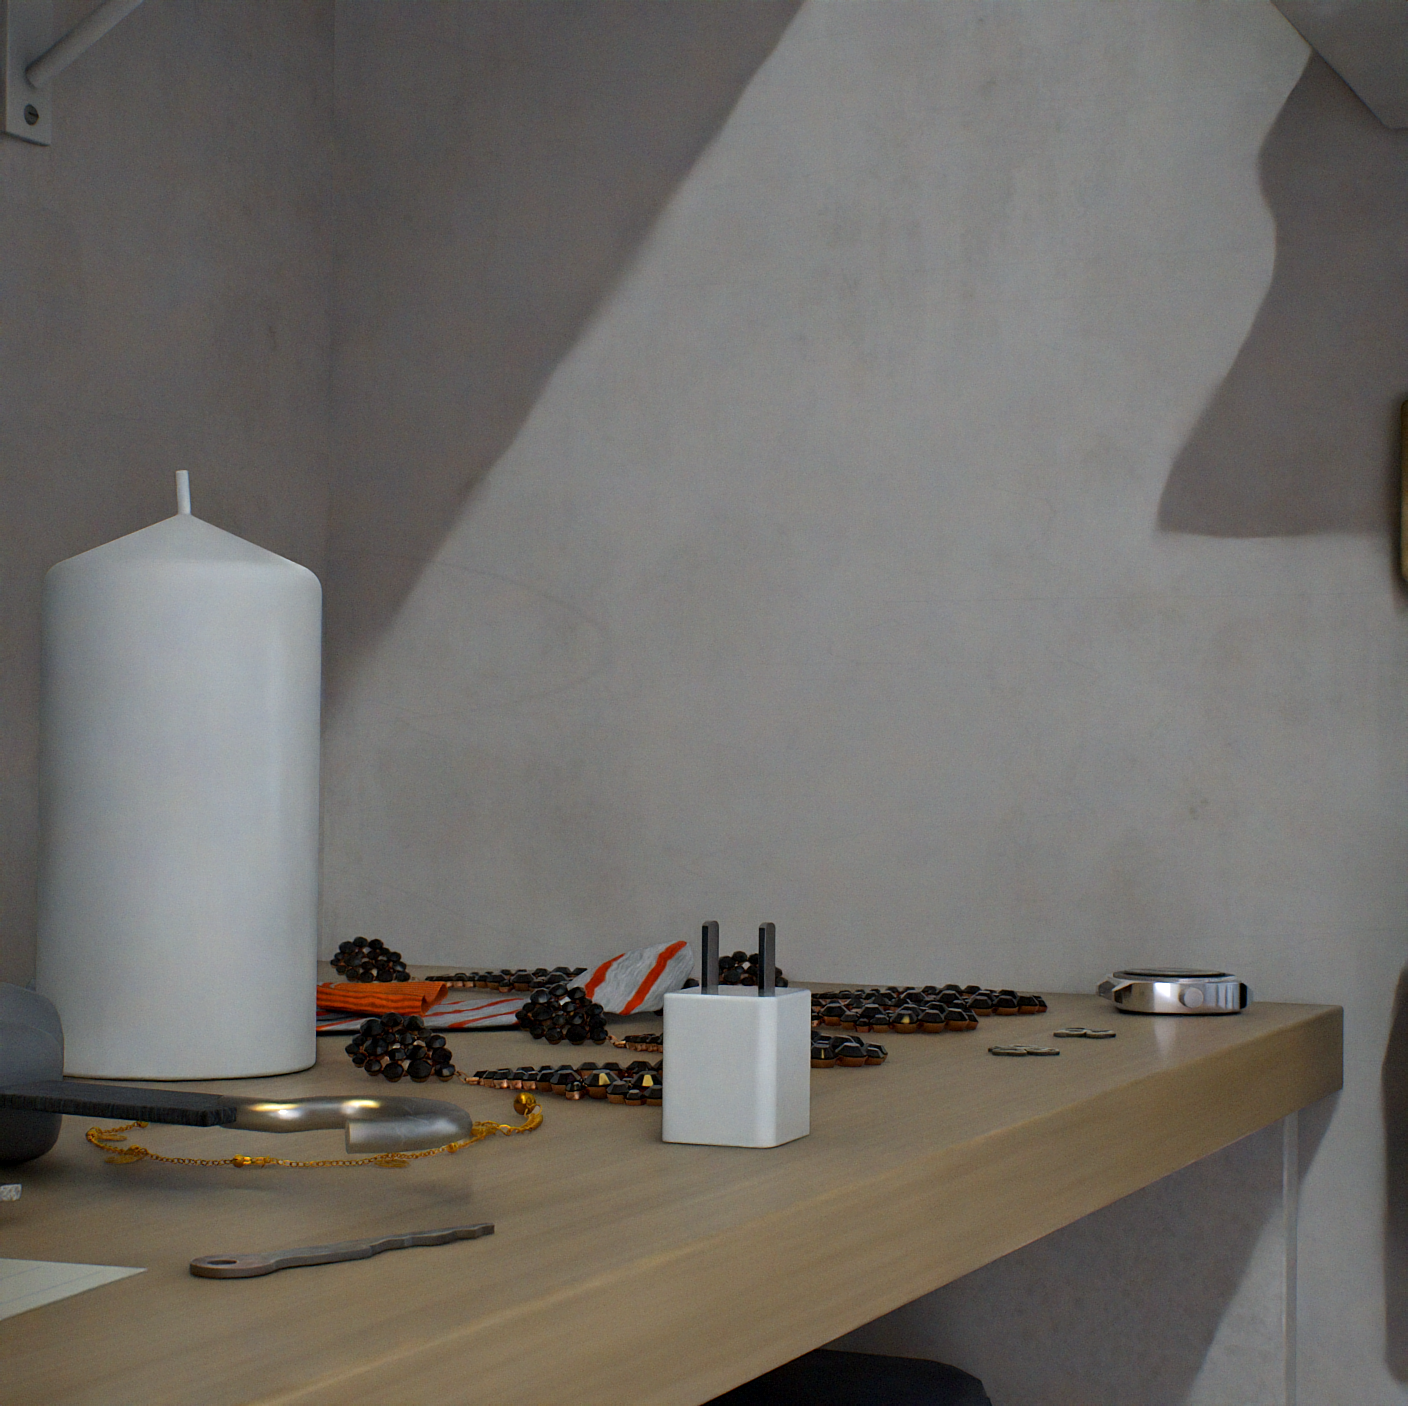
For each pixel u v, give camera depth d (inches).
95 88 39.35
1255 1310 37.71
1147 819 39.57
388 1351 15.28
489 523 43.76
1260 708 38.98
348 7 44.97
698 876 42.24
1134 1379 38.34
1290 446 38.90
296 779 28.48
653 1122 24.97
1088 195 40.11
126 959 27.69
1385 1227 38.15
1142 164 39.81
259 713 28.08
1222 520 39.25
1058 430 40.20
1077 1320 38.67
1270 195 39.08
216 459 42.06
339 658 44.76
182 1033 27.68
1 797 37.50
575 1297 17.25
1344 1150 38.39
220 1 42.13
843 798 41.36
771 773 41.82
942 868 40.74
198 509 41.63
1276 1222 37.63
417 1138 19.39
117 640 27.78
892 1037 32.90
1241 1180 37.83
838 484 41.50
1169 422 39.57
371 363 44.65
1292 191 38.96
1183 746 39.39
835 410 41.55
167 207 40.91
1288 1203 37.69
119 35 39.85
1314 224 38.83
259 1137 23.71
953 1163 23.58
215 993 27.79
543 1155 22.82
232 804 27.89
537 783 43.34
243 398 42.71
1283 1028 34.79
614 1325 17.74
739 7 42.30
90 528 39.26
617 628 42.86
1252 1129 33.25
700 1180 21.56
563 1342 17.10
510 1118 25.14
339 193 44.96
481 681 43.76
